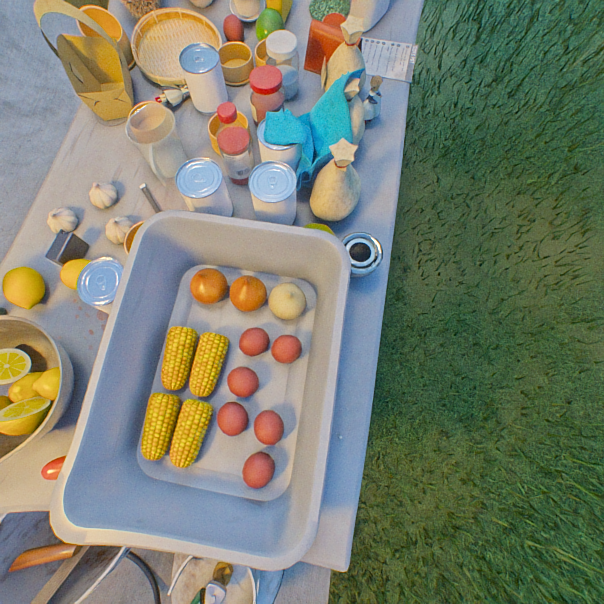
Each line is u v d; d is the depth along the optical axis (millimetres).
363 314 605
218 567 809
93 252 648
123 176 698
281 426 519
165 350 550
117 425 491
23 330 543
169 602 1097
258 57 765
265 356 580
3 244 1478
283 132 587
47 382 518
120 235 624
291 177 564
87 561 944
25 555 879
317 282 598
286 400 560
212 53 654
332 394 441
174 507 455
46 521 949
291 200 572
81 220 669
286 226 513
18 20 1815
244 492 518
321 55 739
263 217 605
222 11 838
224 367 576
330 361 453
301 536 395
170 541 393
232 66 772
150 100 759
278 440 516
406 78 766
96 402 445
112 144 724
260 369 574
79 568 926
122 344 488
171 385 537
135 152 716
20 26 1808
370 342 590
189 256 608
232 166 628
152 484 509
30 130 1656
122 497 457
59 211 635
